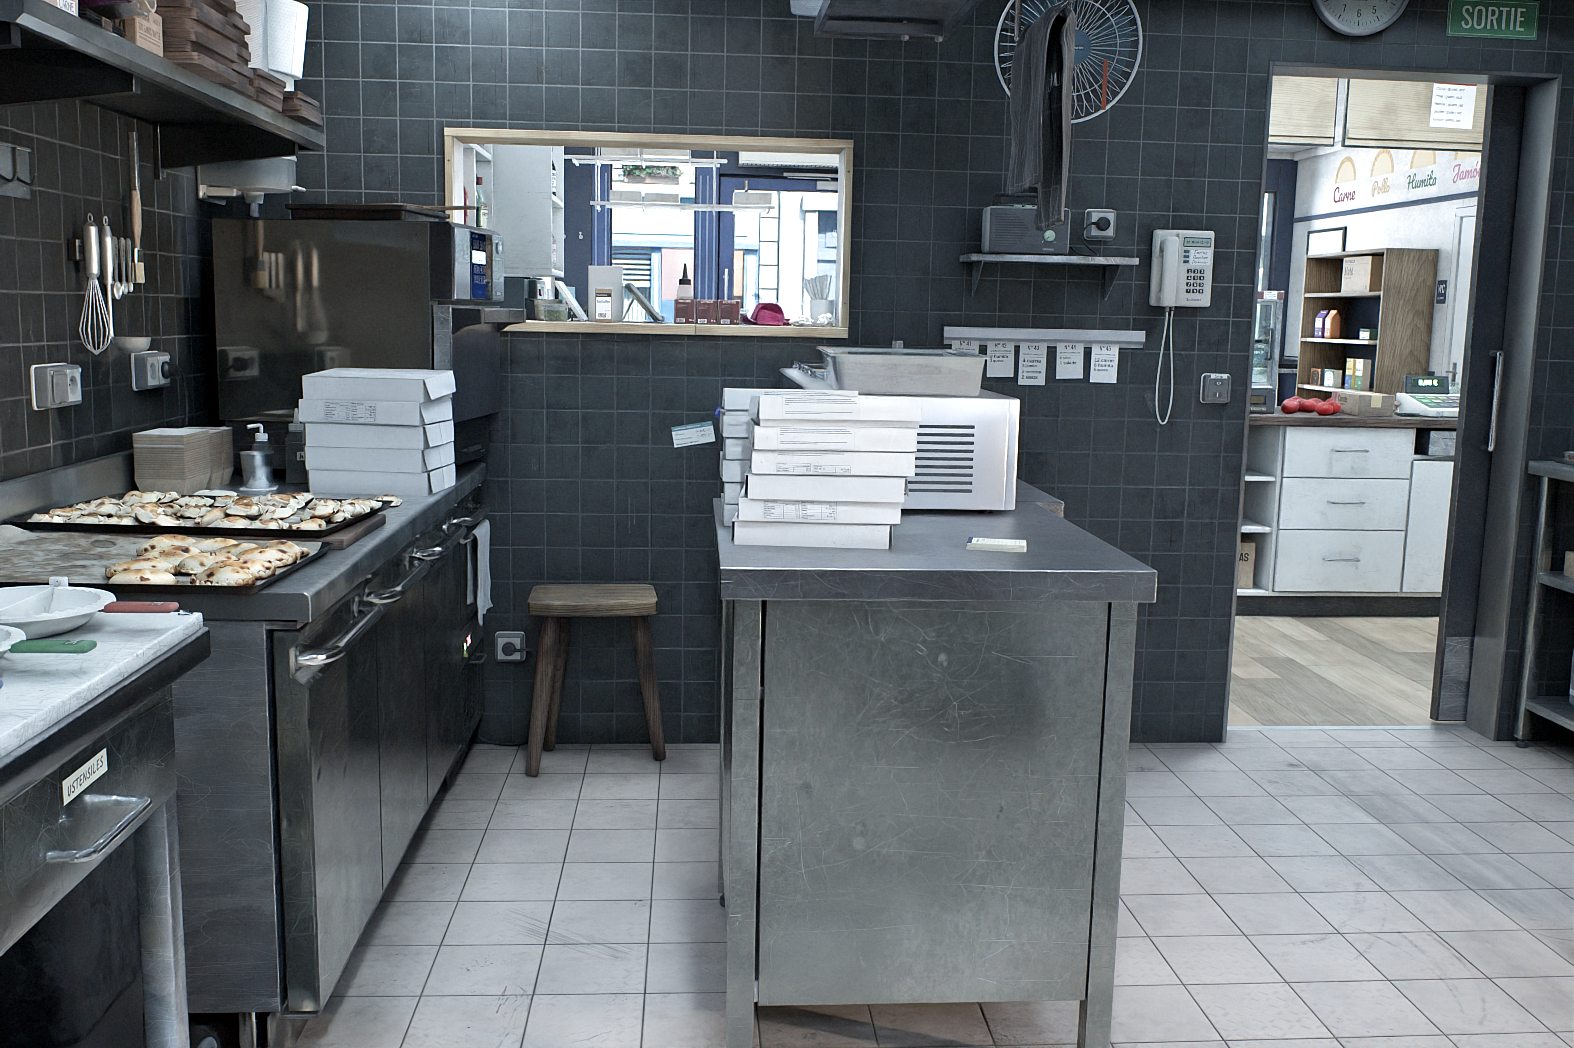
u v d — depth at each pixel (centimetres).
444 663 336.2
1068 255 401.1
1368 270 914.0
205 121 321.6
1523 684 424.7
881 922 227.9
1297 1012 260.1
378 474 323.0
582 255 1062.5
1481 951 286.8
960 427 272.7
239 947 221.4
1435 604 618.7
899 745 223.5
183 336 346.6
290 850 219.8
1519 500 422.1
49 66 231.2
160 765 155.5
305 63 377.9
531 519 401.4
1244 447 413.2
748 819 222.9
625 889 309.5
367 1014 252.0
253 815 218.2
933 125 392.7
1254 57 396.4
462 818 350.0
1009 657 222.6
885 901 227.4
